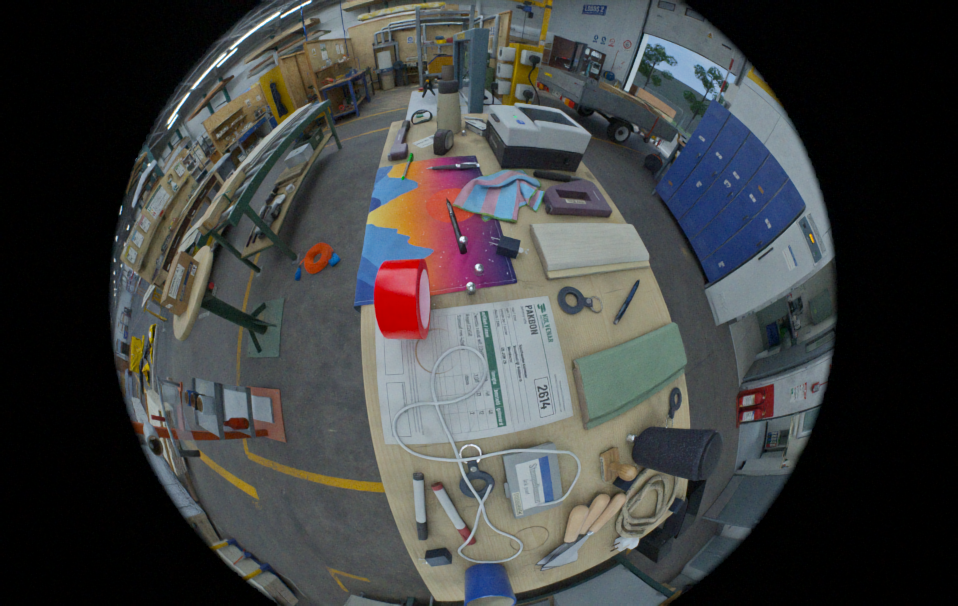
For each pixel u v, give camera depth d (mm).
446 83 397
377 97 3225
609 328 339
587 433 268
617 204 1807
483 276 365
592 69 3217
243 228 1566
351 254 1416
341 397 1038
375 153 1981
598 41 2506
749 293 817
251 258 1390
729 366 1120
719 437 103
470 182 422
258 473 649
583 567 129
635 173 2202
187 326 342
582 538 162
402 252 378
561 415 280
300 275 1319
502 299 352
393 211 419
